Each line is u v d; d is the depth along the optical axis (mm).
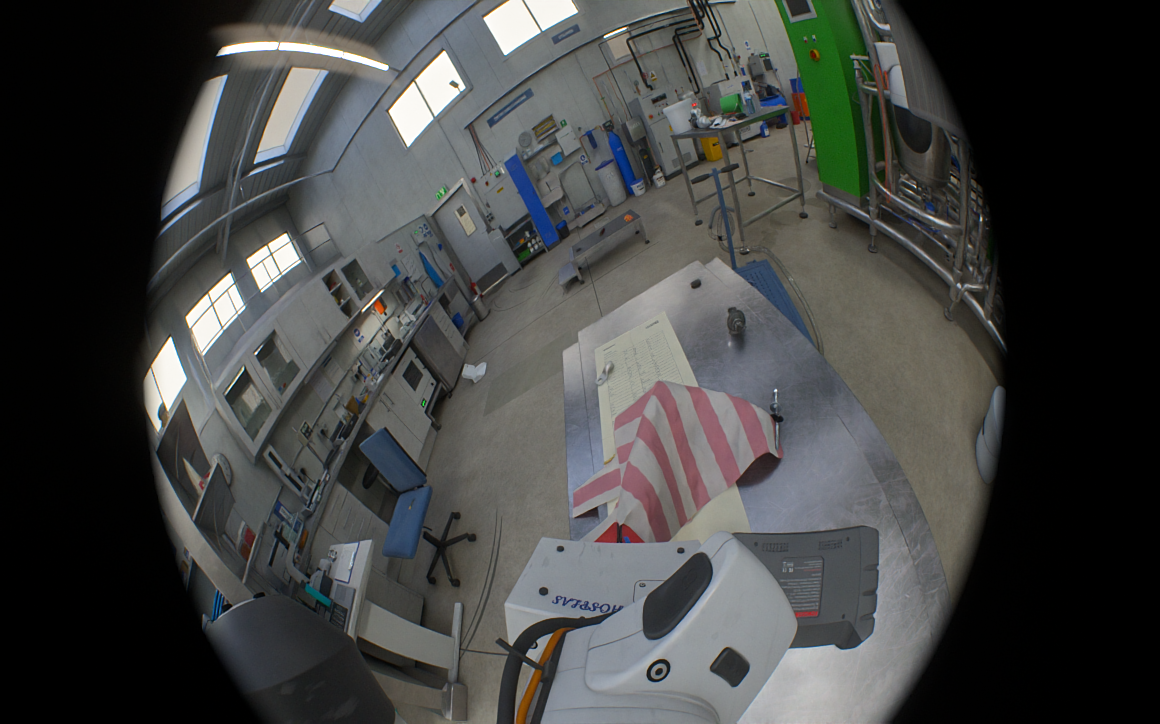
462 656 1007
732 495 302
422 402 2875
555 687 59
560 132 4480
